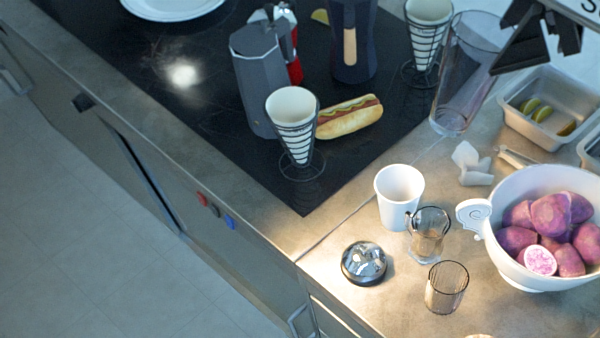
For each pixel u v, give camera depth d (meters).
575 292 0.939
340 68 1.094
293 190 1.022
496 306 0.931
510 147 1.062
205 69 1.145
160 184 1.473
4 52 1.559
